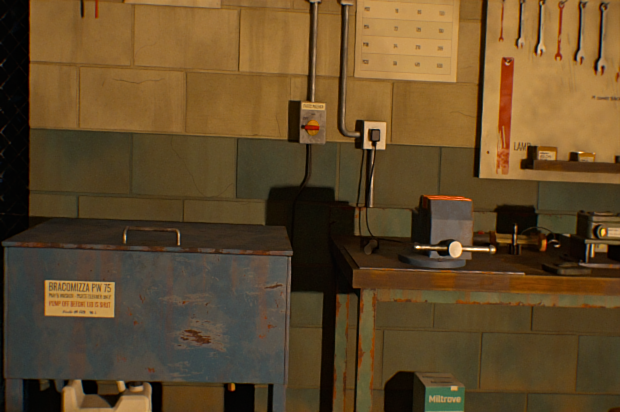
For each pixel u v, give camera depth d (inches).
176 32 106.47
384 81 109.07
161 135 107.47
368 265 84.19
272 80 107.85
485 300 85.74
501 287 83.83
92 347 83.08
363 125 107.34
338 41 107.94
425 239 84.67
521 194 111.54
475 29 109.10
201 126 107.68
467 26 109.00
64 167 106.84
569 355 113.88
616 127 110.11
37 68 105.47
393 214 109.87
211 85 107.34
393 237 109.08
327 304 110.84
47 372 82.96
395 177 110.13
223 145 108.13
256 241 89.24
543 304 86.22
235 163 108.55
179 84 106.99
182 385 110.43
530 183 111.50
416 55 108.70
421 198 84.51
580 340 113.85
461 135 110.18
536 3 107.96
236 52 107.33
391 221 109.93
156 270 82.90
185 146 107.79
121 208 107.74
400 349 112.11
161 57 106.60
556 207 112.00
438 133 109.94
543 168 106.51
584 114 109.65
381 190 110.14
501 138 109.11
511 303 85.97
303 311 110.68
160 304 83.21
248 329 84.07
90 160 107.00
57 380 101.89
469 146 110.61
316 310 110.80
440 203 80.39
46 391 108.99
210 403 110.75
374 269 82.89
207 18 106.61
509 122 109.01
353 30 108.05
